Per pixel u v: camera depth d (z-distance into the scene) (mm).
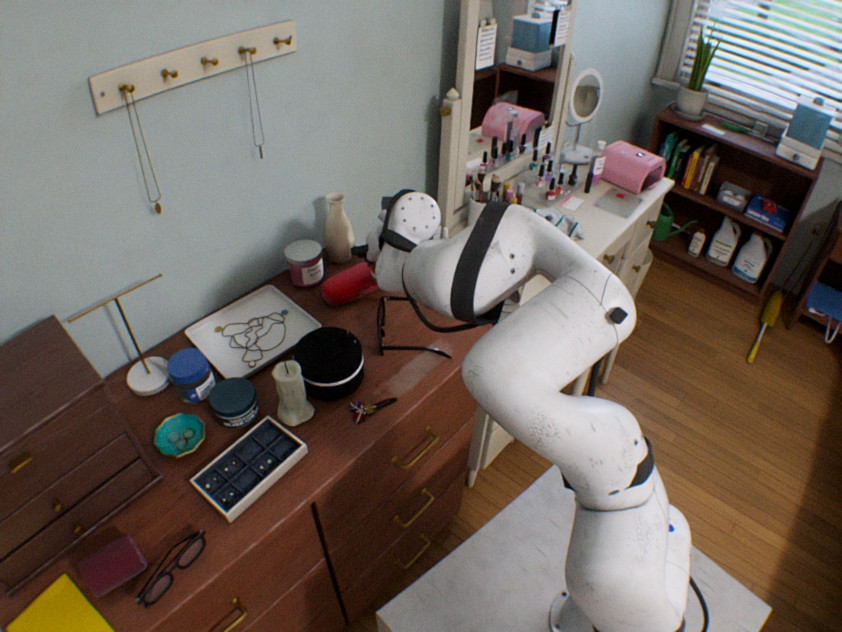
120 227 854
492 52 1287
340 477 833
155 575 672
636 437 455
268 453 834
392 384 963
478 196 1438
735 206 2393
